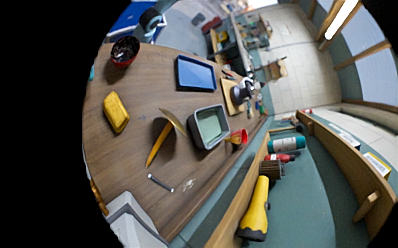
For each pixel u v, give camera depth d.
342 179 0.176
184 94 0.360
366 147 0.189
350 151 0.162
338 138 0.240
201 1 1.197
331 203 0.136
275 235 0.130
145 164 0.168
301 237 0.099
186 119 0.364
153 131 0.217
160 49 0.207
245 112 1.025
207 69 0.515
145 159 0.172
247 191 0.204
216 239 0.083
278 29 1.437
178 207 0.225
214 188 0.367
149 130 0.203
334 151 0.274
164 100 0.265
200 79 0.456
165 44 0.754
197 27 1.352
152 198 0.149
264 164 0.306
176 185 0.256
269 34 1.391
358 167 0.113
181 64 0.329
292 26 1.283
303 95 1.735
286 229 0.136
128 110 0.127
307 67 1.523
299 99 1.791
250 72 1.166
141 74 0.157
